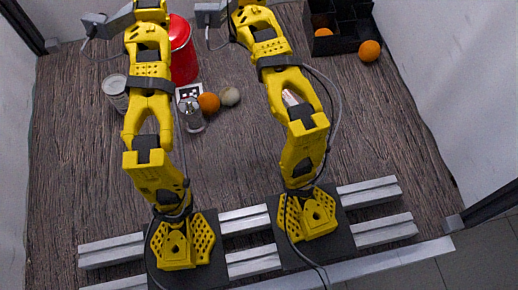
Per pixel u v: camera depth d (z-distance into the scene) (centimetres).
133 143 45.3
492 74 56.9
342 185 73.2
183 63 78.3
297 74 49.9
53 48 88.0
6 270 61.5
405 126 79.1
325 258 62.4
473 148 65.5
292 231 62.8
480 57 58.6
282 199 65.3
